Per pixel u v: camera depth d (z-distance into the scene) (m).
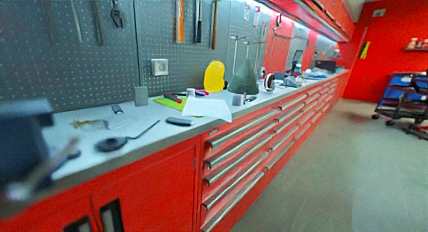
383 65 4.838
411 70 4.540
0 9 0.511
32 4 0.549
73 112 0.682
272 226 1.248
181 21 0.911
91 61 0.699
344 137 2.735
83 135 0.495
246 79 1.077
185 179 0.633
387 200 1.537
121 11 0.705
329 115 3.802
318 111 2.668
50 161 0.225
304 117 1.967
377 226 1.295
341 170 1.912
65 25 0.614
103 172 0.391
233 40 1.340
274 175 1.678
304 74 2.575
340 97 5.179
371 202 1.505
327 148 2.376
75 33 0.639
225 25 1.225
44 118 0.250
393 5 4.521
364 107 4.544
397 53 4.632
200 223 0.820
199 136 0.622
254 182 1.166
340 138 2.695
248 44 1.499
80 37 0.652
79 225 0.378
